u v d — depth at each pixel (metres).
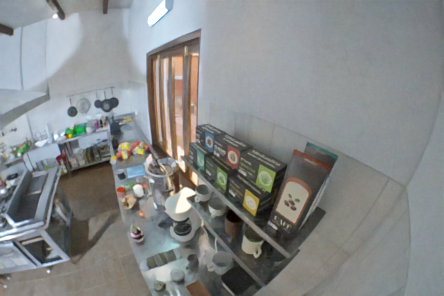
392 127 0.259
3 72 0.956
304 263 0.559
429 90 0.154
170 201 1.005
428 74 0.144
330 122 0.395
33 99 0.863
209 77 0.781
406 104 0.215
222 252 1.028
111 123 2.797
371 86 0.277
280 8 0.385
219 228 0.662
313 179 0.303
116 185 1.509
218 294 0.753
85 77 2.635
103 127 3.018
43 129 2.312
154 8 1.226
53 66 1.977
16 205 0.765
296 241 0.362
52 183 1.318
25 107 0.714
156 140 2.290
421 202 0.141
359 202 0.359
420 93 0.177
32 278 0.694
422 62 0.147
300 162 0.327
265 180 0.432
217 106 0.783
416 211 0.147
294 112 0.480
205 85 0.826
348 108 0.343
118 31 2.627
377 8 0.177
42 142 2.282
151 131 2.195
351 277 0.255
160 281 0.752
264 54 0.500
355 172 0.360
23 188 0.996
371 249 0.260
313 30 0.342
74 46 2.125
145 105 2.098
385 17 0.174
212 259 0.972
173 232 1.091
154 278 0.788
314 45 0.359
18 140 1.797
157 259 0.905
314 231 0.504
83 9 1.741
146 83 1.887
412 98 0.198
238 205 0.475
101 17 2.189
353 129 0.346
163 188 1.163
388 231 0.225
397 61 0.201
